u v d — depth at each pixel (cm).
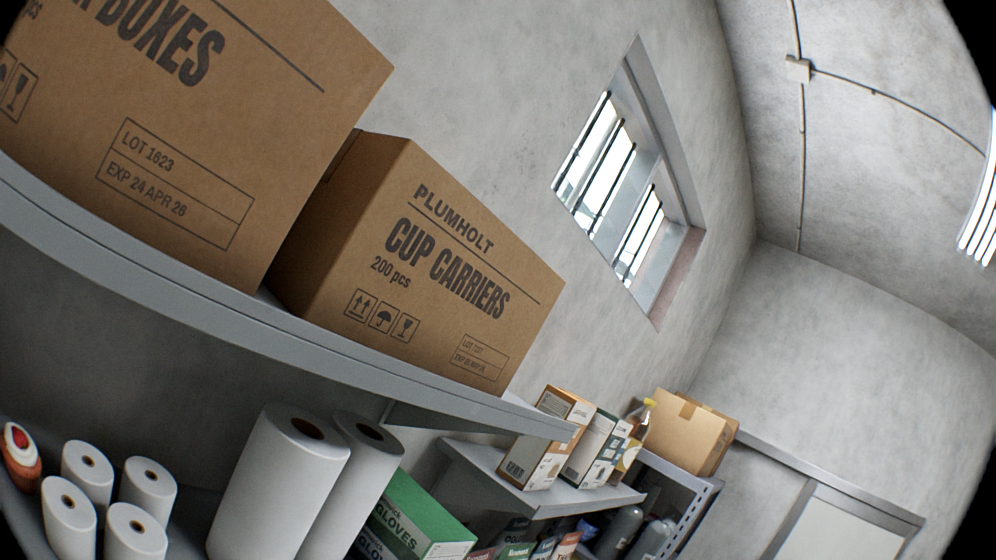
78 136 17.8
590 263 113.7
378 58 31.3
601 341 133.9
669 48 108.8
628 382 164.1
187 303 24.4
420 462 93.5
